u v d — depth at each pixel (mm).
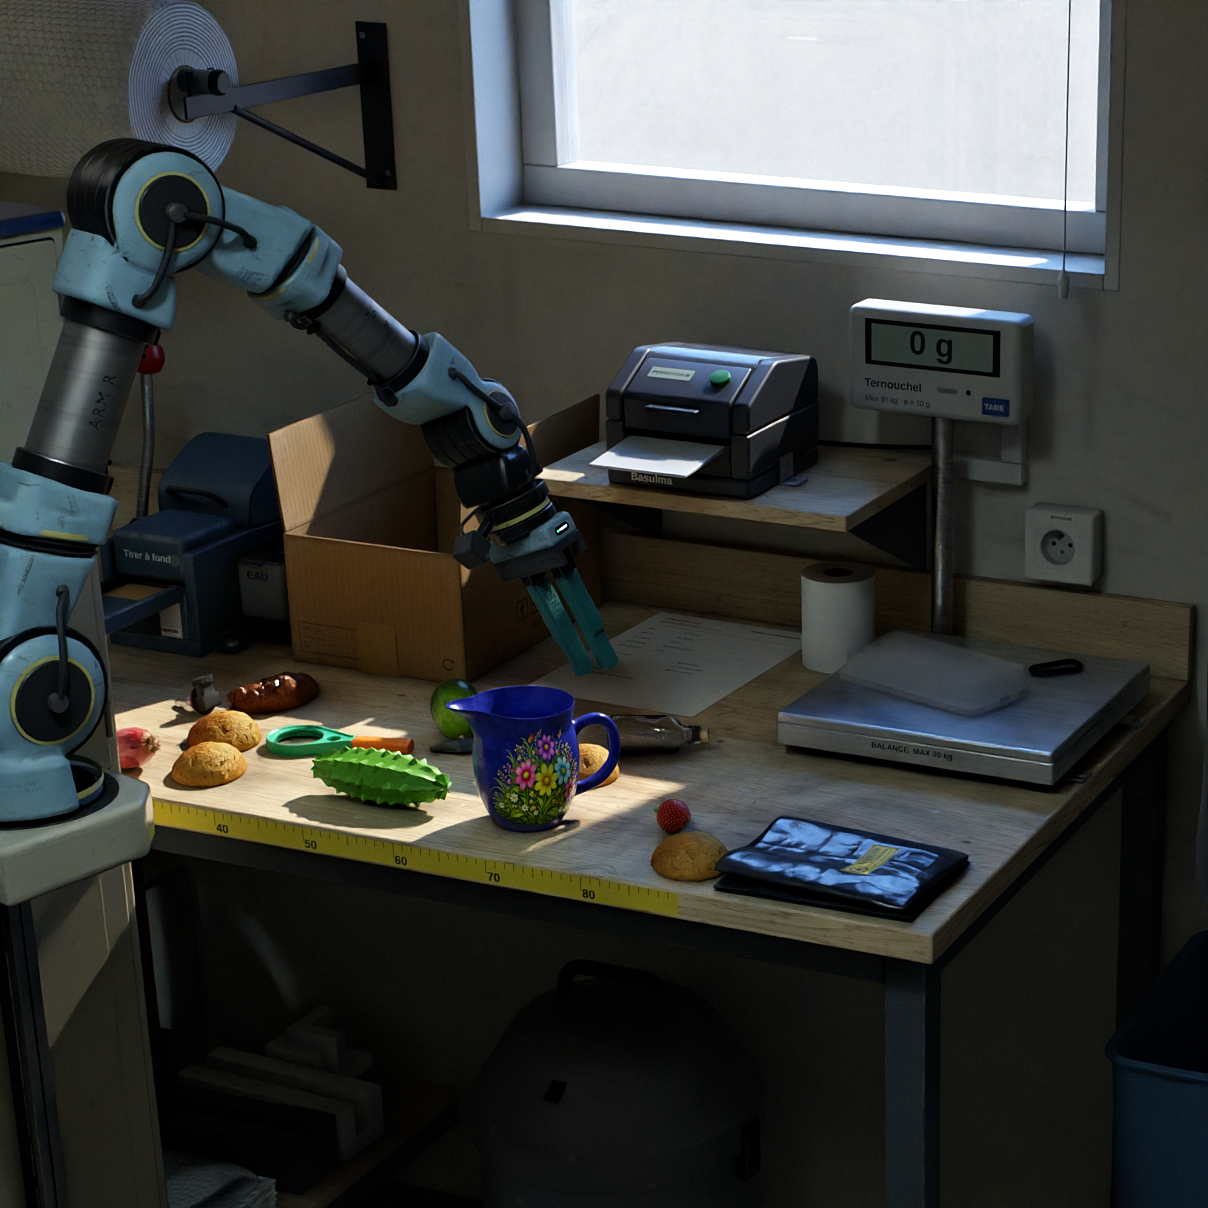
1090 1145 3345
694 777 2775
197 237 2240
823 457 3092
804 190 3167
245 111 2984
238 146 3303
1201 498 3018
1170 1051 3045
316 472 3075
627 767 2797
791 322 3122
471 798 2712
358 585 3014
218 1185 3300
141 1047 2687
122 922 2634
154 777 2748
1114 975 3255
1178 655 3063
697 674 3060
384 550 2988
